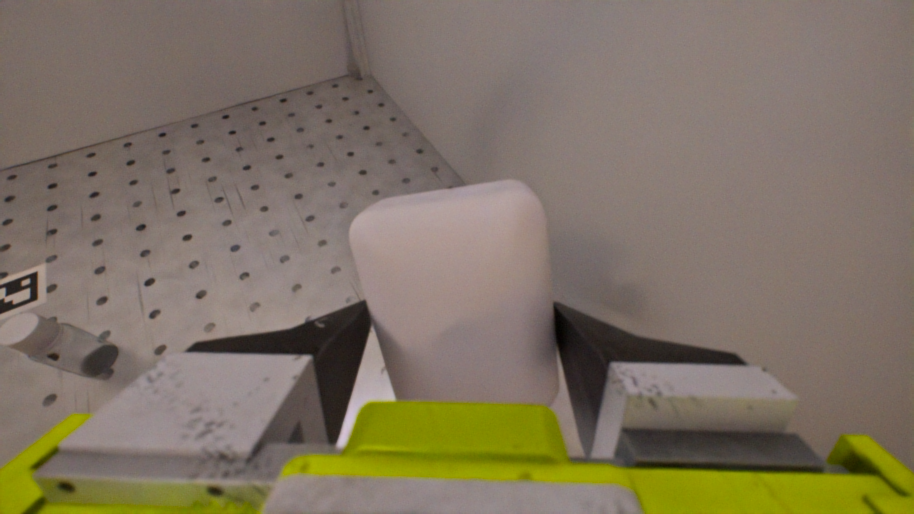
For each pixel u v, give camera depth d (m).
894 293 0.174
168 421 0.071
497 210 0.113
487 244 0.113
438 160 0.578
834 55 0.157
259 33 0.586
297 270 0.454
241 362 0.088
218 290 0.435
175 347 0.394
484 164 0.472
